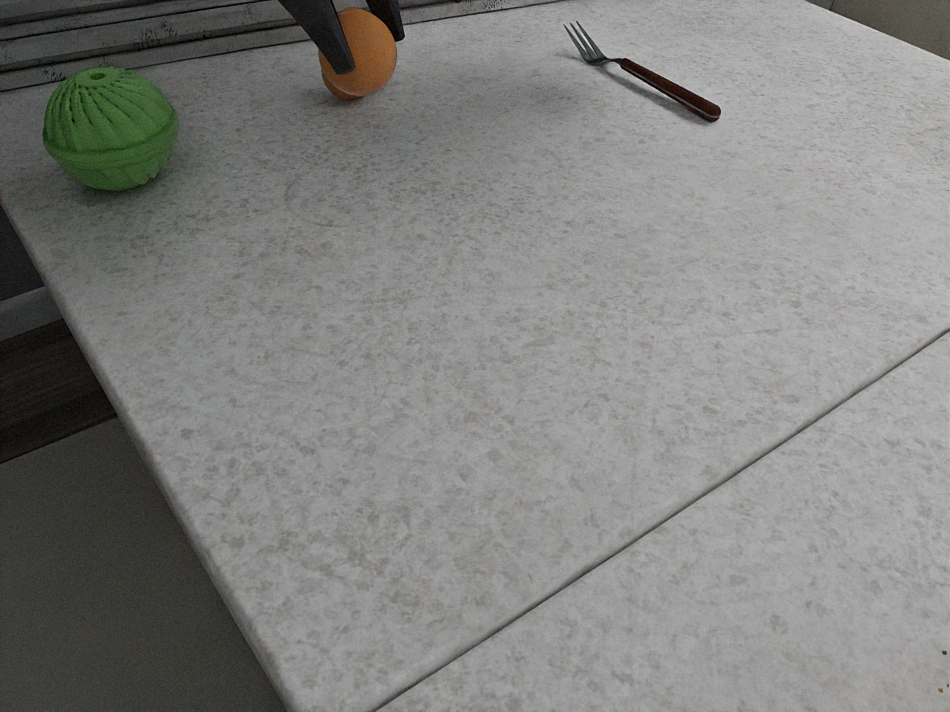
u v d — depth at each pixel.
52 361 1.614
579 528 0.445
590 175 0.698
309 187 0.675
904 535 0.446
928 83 0.846
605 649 0.396
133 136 0.620
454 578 0.422
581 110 0.780
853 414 0.510
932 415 0.510
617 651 0.396
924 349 0.556
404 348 0.542
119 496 0.815
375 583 0.419
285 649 0.392
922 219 0.665
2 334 1.646
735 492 0.465
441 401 0.509
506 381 0.523
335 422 0.495
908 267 0.619
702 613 0.411
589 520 0.449
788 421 0.504
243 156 0.707
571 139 0.741
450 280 0.593
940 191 0.697
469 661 0.390
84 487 0.823
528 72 0.835
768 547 0.439
